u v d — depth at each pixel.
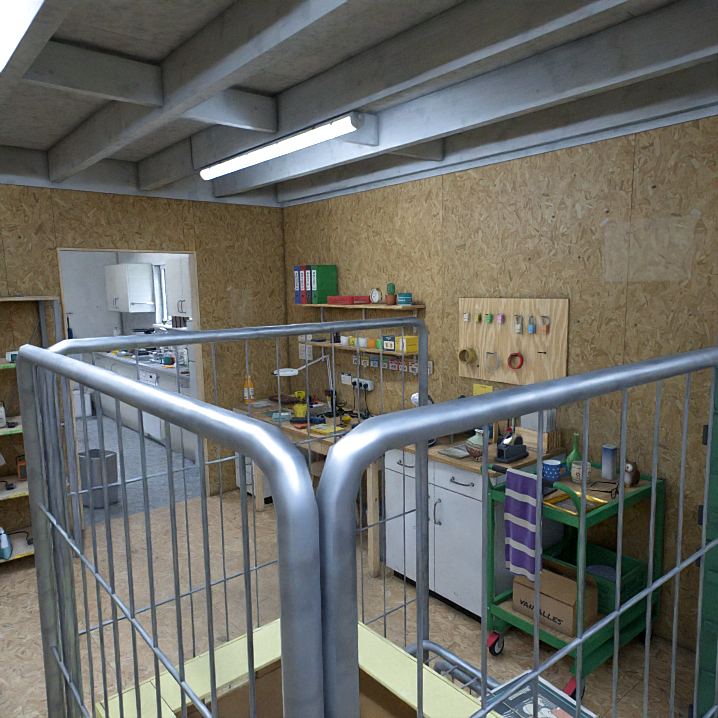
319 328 1.109
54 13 1.560
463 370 3.720
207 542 0.389
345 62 2.425
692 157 2.597
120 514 4.629
